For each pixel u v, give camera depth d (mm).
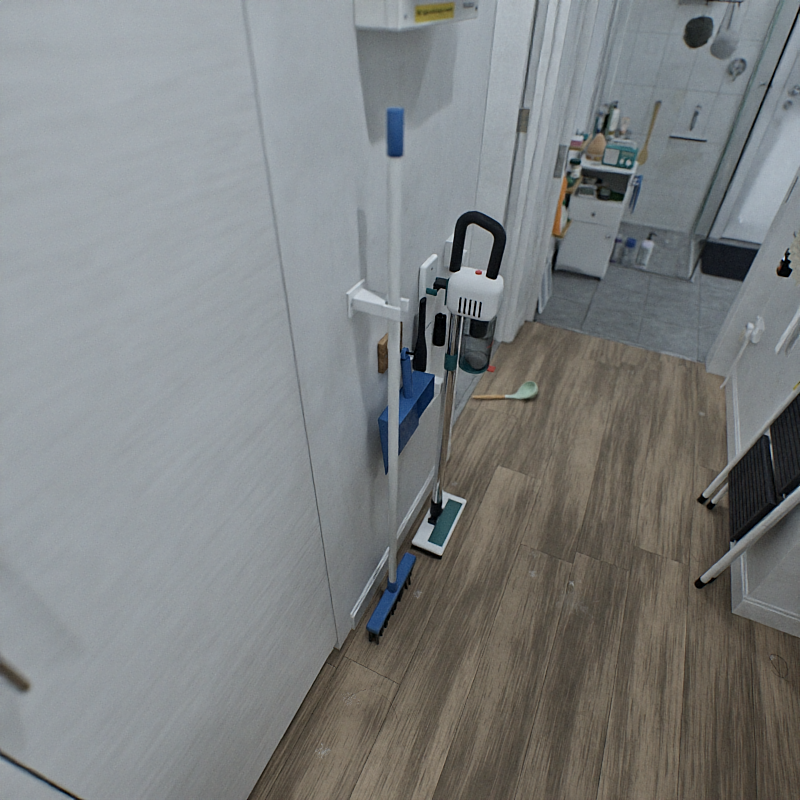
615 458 2060
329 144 706
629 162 2794
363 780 1227
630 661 1451
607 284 3205
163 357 540
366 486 1267
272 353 723
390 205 765
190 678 771
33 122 361
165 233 496
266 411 752
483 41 1117
